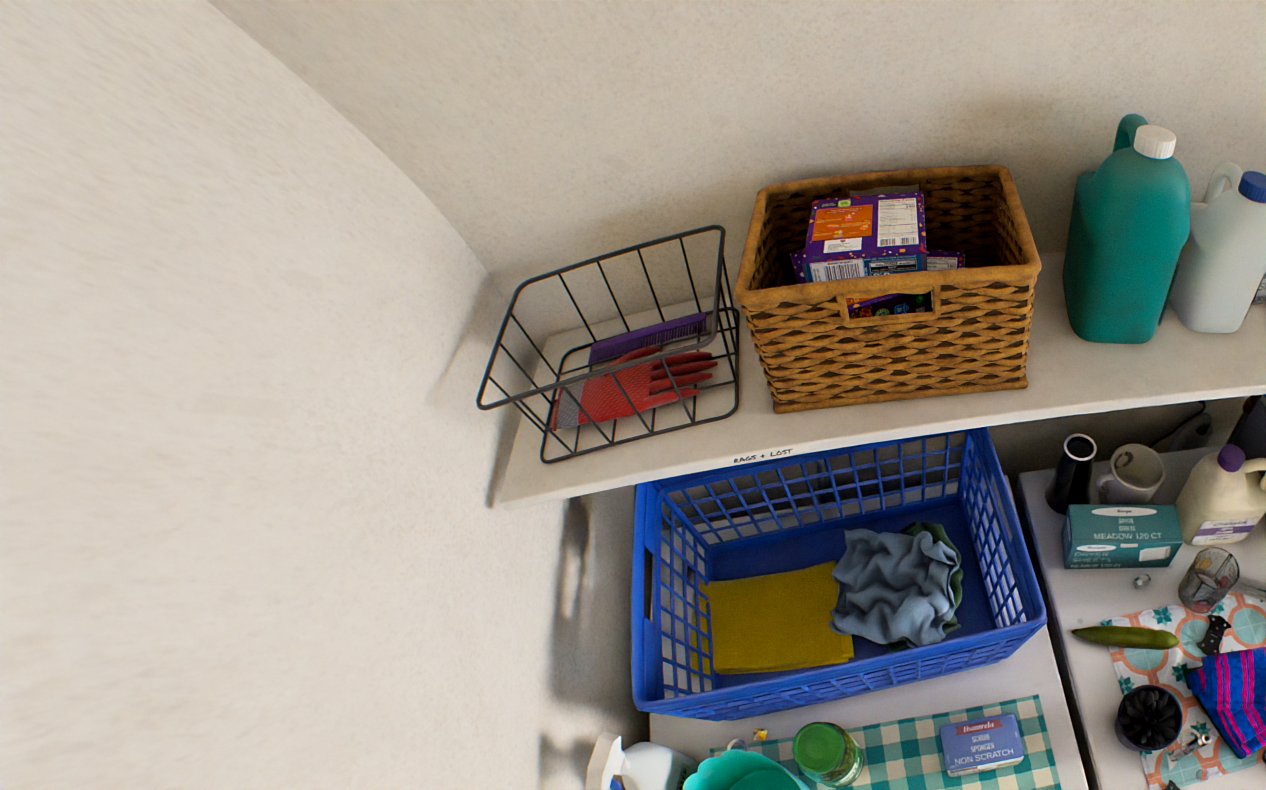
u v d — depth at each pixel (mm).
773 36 504
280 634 359
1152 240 622
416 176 507
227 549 346
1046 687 966
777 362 604
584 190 578
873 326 596
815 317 566
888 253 589
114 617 314
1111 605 1044
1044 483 1159
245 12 425
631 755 679
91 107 362
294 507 376
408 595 454
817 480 1094
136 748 314
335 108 463
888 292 558
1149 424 1299
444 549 513
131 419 331
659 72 497
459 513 545
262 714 348
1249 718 915
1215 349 776
